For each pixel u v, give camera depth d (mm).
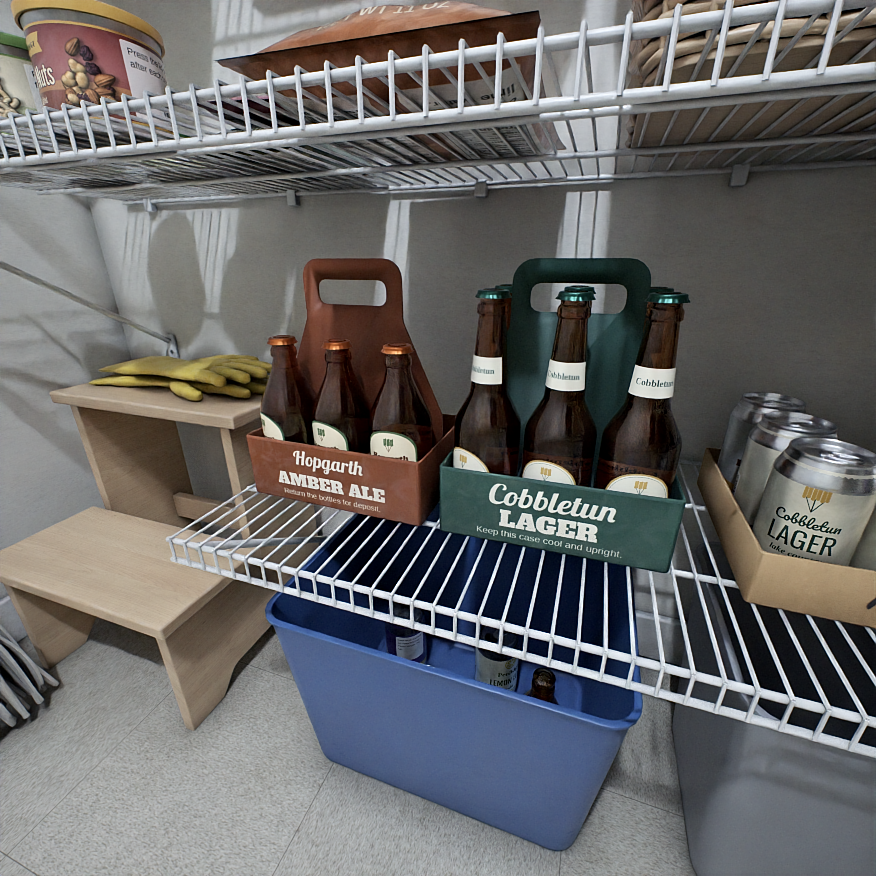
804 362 544
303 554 852
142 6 655
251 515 700
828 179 477
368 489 468
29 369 769
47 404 801
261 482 522
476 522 437
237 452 654
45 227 764
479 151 436
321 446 477
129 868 500
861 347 520
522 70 275
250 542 522
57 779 585
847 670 563
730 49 231
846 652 557
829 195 481
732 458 474
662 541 383
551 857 509
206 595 604
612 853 512
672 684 716
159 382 731
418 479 441
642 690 319
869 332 513
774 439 390
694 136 383
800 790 369
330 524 919
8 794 569
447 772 510
